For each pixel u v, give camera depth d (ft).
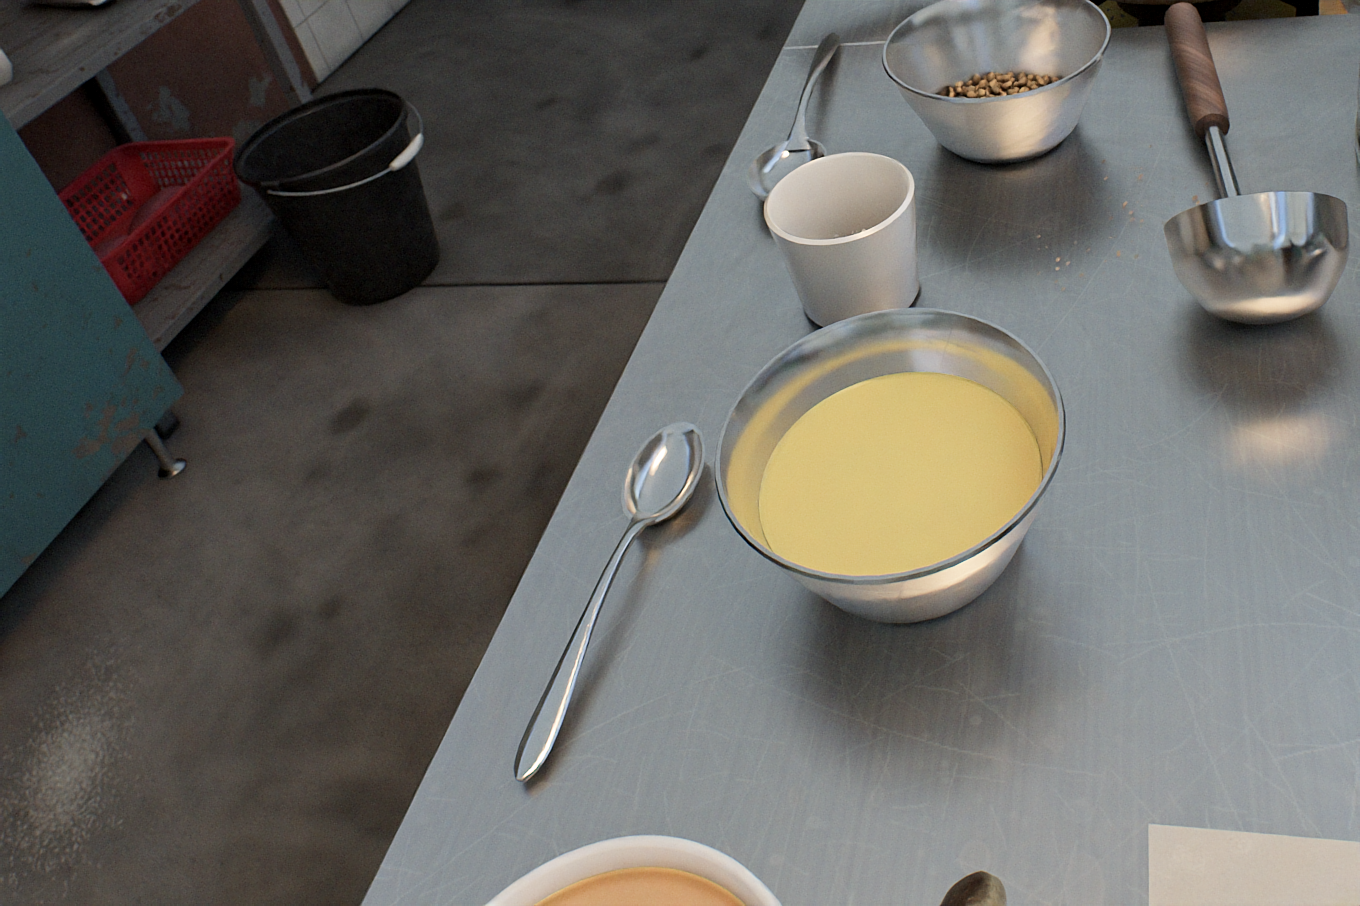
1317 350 1.533
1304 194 1.472
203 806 4.311
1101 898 1.038
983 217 1.886
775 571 1.382
